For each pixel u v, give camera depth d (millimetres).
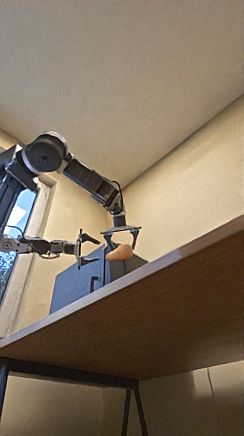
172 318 620
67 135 2055
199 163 1813
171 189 1906
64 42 1579
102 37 1563
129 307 564
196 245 410
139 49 1615
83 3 1441
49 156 727
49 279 1597
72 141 2096
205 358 931
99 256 1156
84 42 1581
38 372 903
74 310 578
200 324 657
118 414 1306
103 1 1436
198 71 1719
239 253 410
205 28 1541
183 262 427
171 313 596
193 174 1803
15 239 979
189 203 1687
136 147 2152
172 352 858
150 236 1818
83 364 960
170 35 1563
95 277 1072
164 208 1856
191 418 1047
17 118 1939
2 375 805
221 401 998
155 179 2137
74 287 1184
